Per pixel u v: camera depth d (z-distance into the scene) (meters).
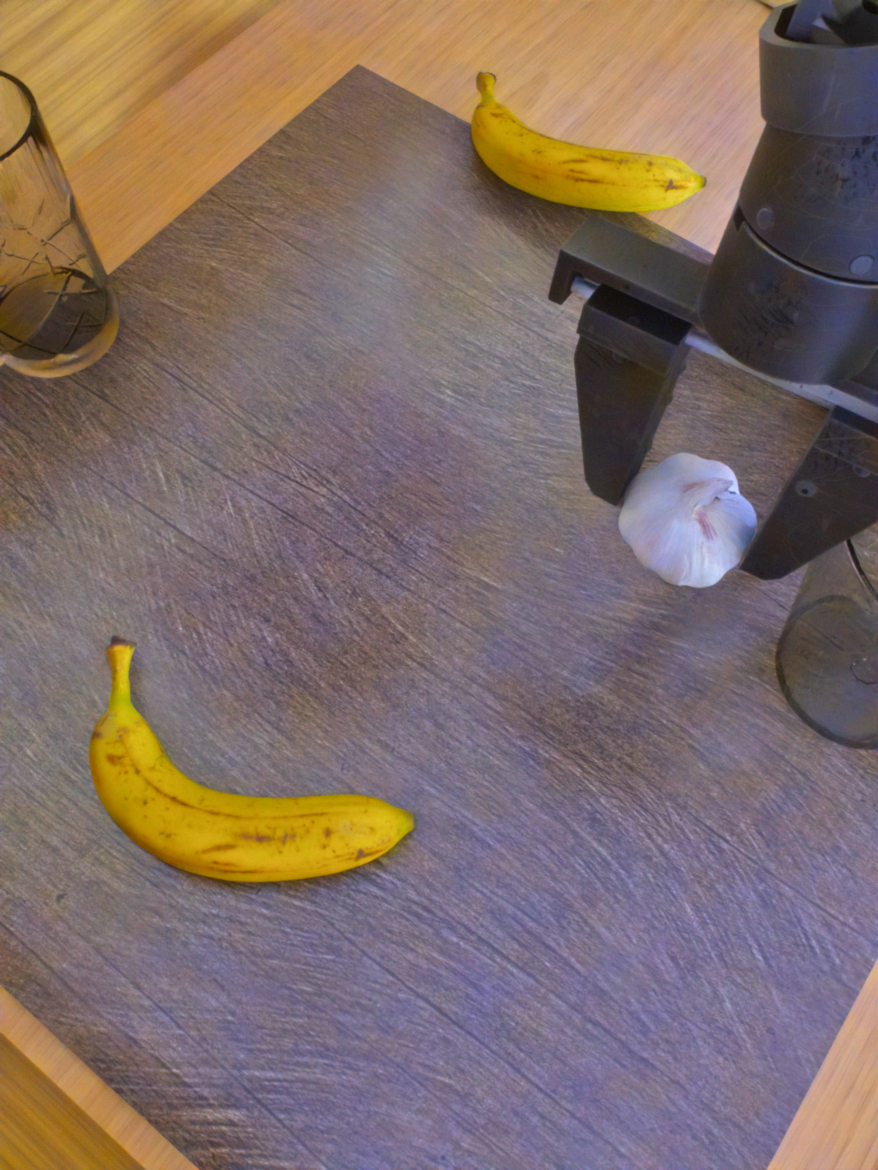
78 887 0.466
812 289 0.282
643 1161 0.422
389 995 0.449
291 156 0.673
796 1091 0.435
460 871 0.473
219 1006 0.446
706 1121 0.429
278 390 0.590
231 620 0.526
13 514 0.551
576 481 0.567
